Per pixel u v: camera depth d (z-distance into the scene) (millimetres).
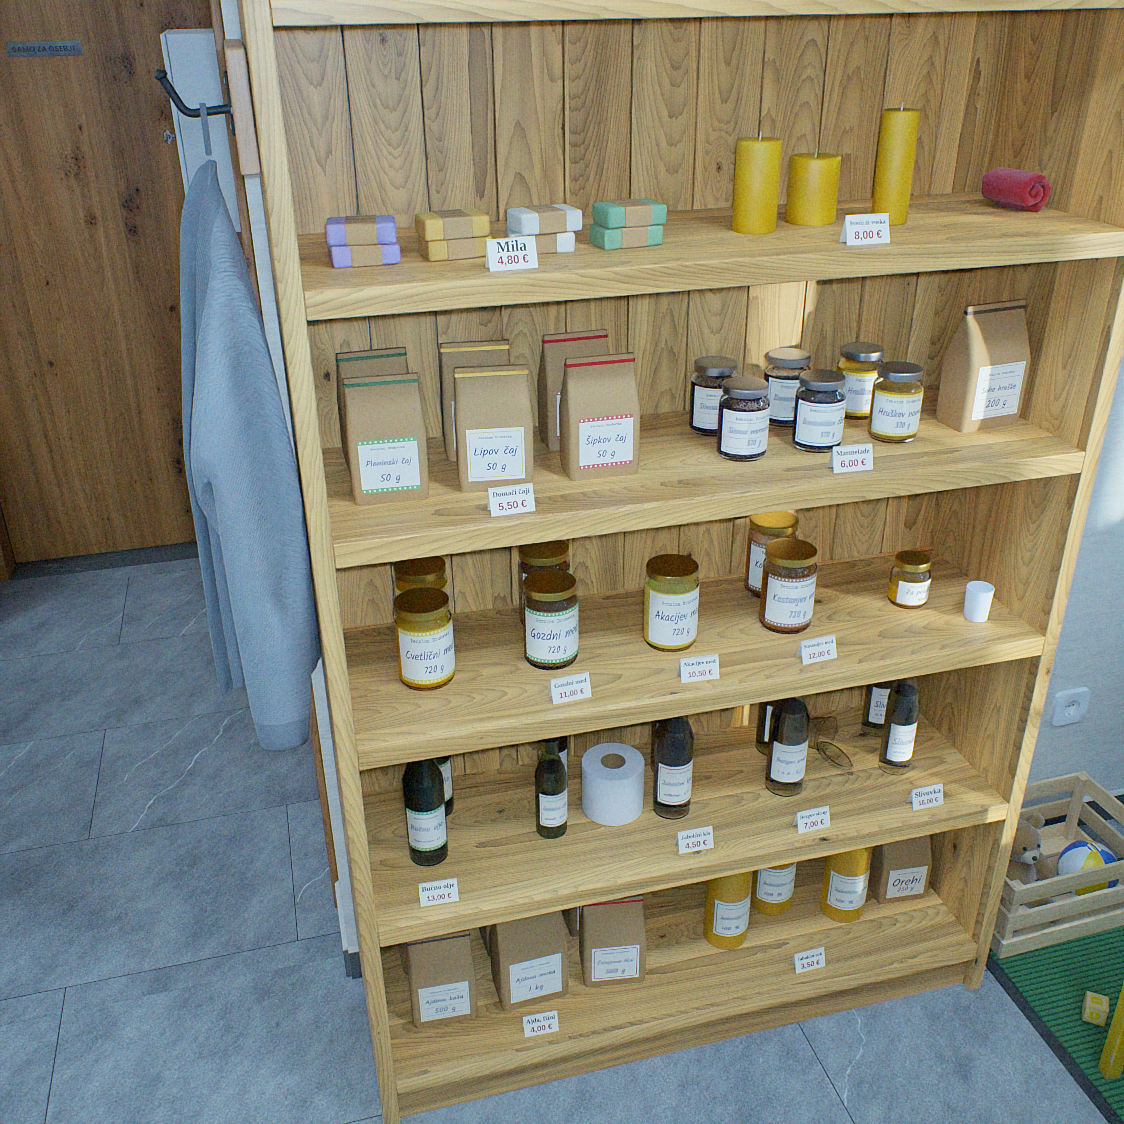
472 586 1893
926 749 2110
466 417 1511
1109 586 2298
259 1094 1996
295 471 1420
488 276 1324
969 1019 2121
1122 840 2389
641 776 1914
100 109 3317
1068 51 1592
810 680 1722
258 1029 2121
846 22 1638
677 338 1789
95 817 2671
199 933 2338
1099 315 1601
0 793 2755
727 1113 1951
